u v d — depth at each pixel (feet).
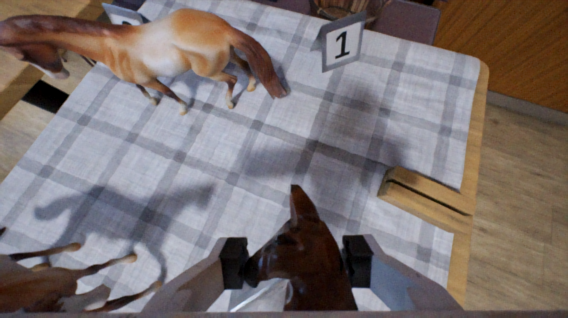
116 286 0.728
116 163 0.877
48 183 0.861
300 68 0.993
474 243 2.880
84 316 0.177
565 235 2.865
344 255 0.323
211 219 0.789
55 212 0.822
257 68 0.706
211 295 0.271
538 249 2.825
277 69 0.997
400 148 0.844
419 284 0.219
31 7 1.212
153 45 0.576
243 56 1.029
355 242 0.301
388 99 0.921
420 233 0.744
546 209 2.980
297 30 1.056
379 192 0.770
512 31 2.523
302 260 0.272
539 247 2.832
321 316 0.168
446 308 0.192
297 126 0.896
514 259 2.799
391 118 0.891
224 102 0.950
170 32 0.551
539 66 2.748
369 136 0.866
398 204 0.725
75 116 0.949
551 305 2.624
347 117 0.900
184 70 0.646
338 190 0.804
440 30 2.839
